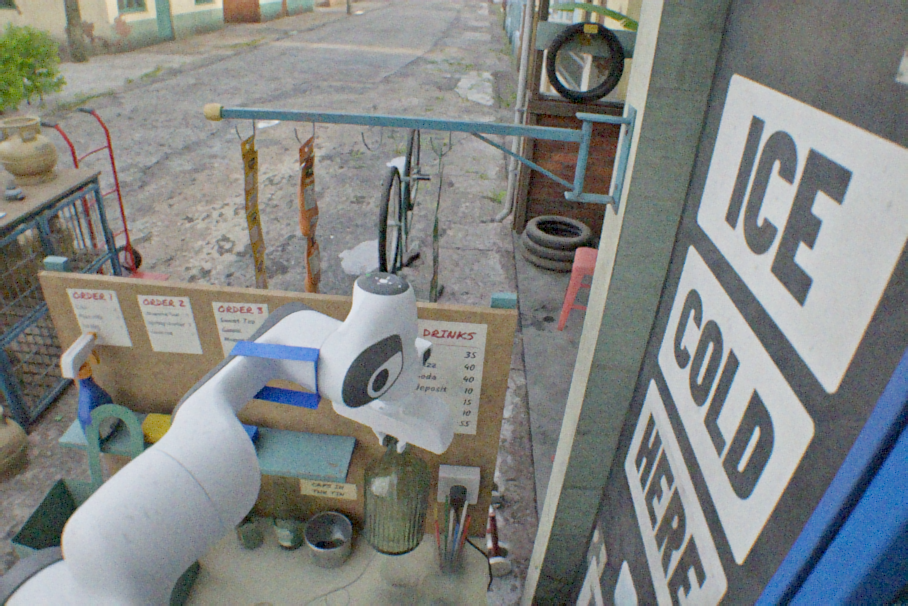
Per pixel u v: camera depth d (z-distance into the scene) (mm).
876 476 420
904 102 414
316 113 955
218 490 486
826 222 515
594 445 1242
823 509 476
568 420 1303
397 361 719
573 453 1256
